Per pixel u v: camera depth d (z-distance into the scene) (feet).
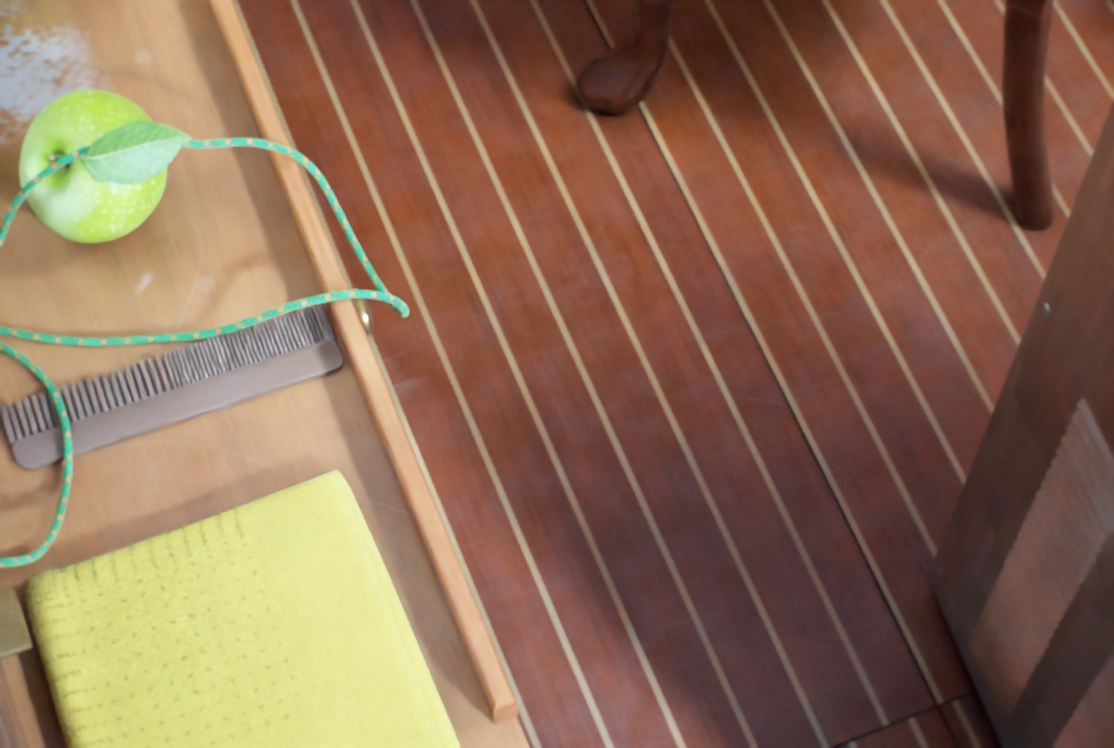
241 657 3.461
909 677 6.168
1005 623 5.702
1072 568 5.129
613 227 6.860
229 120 3.993
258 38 7.184
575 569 6.307
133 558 3.537
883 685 6.155
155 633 3.476
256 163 3.949
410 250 6.805
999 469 5.441
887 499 6.433
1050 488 5.145
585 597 6.266
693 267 6.797
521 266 6.786
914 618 6.255
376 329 6.669
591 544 6.346
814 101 7.109
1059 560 5.197
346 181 6.922
